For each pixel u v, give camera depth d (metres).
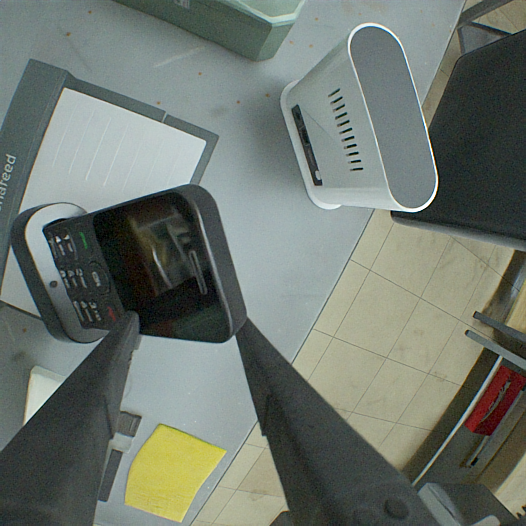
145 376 0.300
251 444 1.295
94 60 0.231
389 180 0.169
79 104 0.206
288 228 0.299
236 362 0.316
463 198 0.401
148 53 0.240
